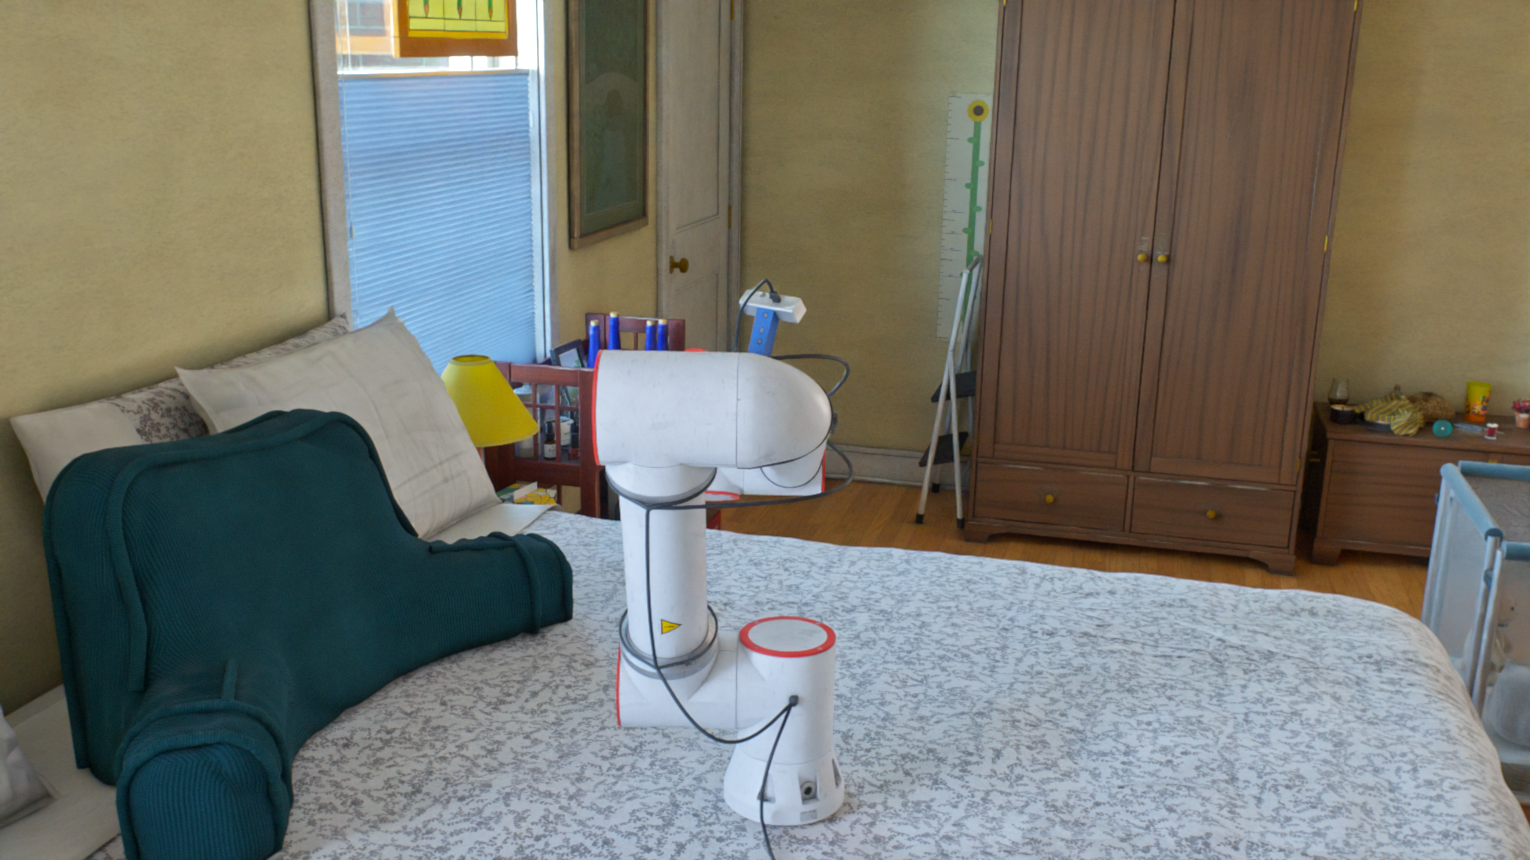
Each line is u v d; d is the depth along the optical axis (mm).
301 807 1702
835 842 1654
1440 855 1651
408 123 3126
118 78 2209
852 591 2415
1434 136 4890
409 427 2531
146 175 2290
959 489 5134
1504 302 4967
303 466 1953
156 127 2303
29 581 2121
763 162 5523
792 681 1646
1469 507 3239
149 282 2320
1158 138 4542
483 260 3536
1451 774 1828
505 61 3710
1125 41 4499
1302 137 4437
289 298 2706
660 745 1866
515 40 3463
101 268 2210
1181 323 4676
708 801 1726
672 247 4881
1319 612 2362
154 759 1517
